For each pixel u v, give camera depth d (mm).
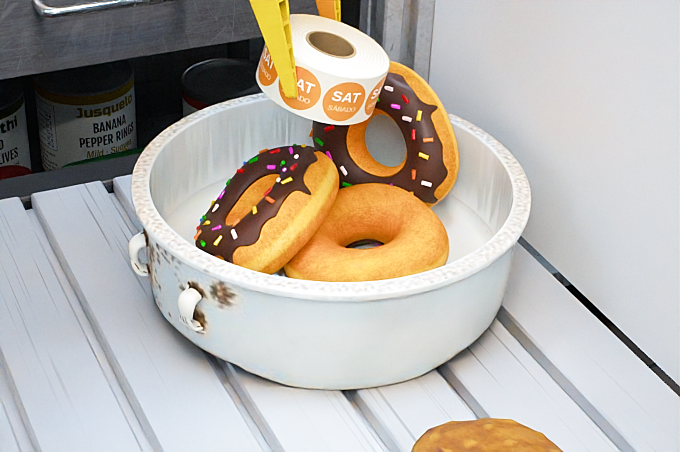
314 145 831
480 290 712
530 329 761
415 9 886
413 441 673
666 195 695
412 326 689
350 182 821
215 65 2066
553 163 793
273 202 715
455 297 696
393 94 798
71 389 697
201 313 704
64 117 1974
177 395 696
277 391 703
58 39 1334
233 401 695
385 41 886
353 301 669
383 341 688
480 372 724
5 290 772
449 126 805
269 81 676
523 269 815
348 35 702
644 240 722
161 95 2321
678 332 710
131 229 858
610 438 696
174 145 797
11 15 1297
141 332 743
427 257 733
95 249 814
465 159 826
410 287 666
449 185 809
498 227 799
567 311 778
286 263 724
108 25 1352
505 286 755
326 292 659
